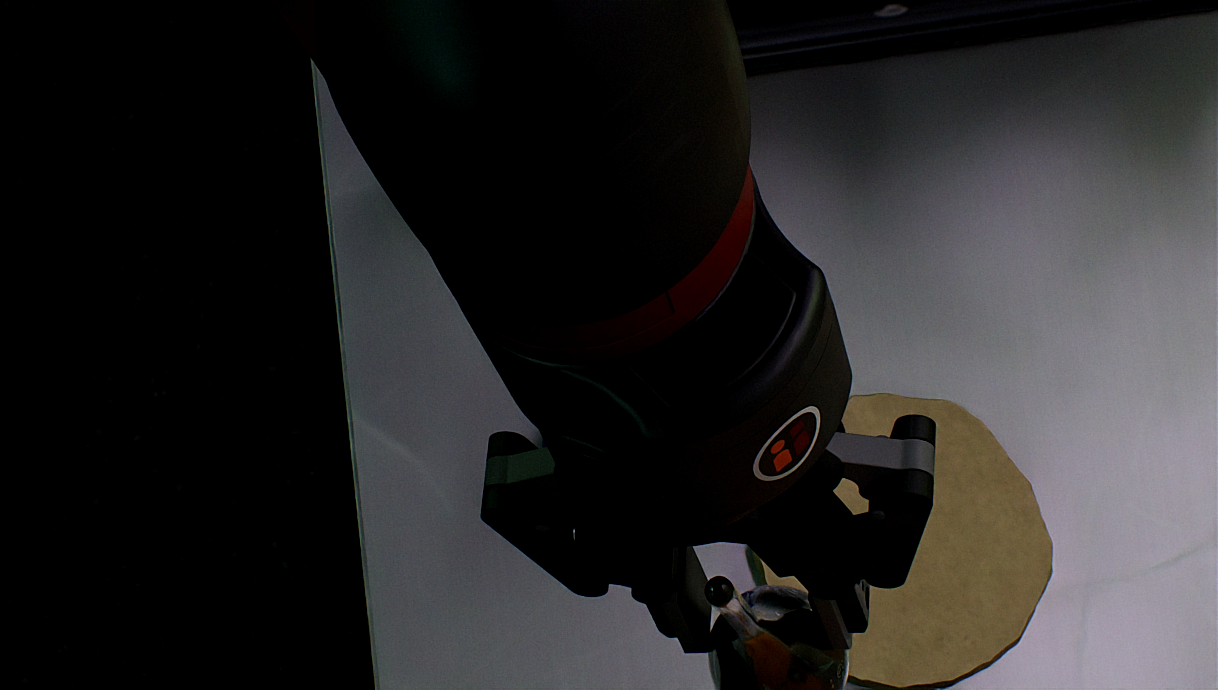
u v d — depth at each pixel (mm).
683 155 844
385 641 1381
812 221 1422
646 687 1379
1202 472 1402
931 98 1435
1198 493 1400
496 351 915
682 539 1044
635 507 972
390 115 825
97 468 2311
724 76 851
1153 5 1433
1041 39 1441
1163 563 1394
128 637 2286
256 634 2288
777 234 906
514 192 829
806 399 906
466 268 861
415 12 810
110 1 2382
